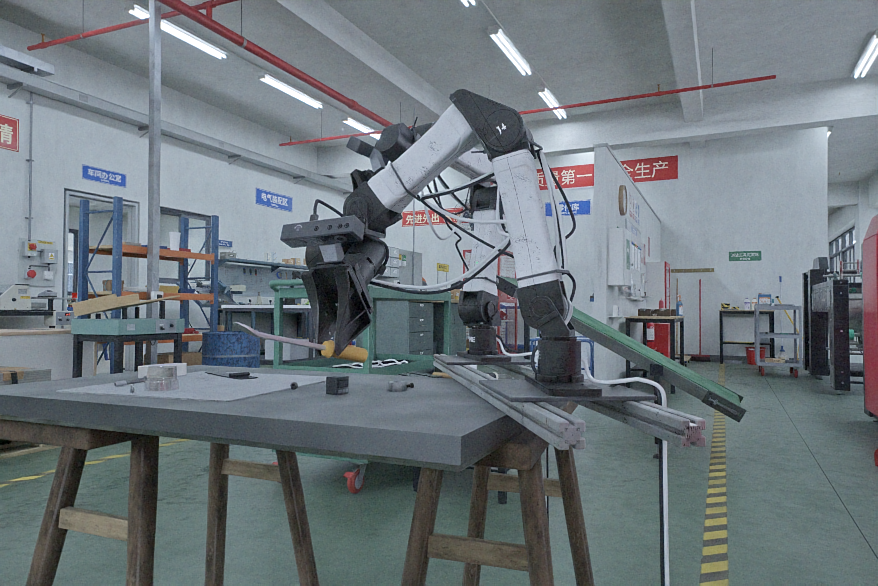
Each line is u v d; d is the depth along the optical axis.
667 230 9.949
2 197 6.308
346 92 8.238
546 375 0.870
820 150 9.118
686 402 5.244
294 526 1.439
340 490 2.627
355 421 0.810
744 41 6.701
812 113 7.895
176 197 8.240
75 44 6.899
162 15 5.275
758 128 8.145
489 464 0.888
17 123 6.443
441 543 1.012
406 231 11.935
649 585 1.750
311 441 0.805
